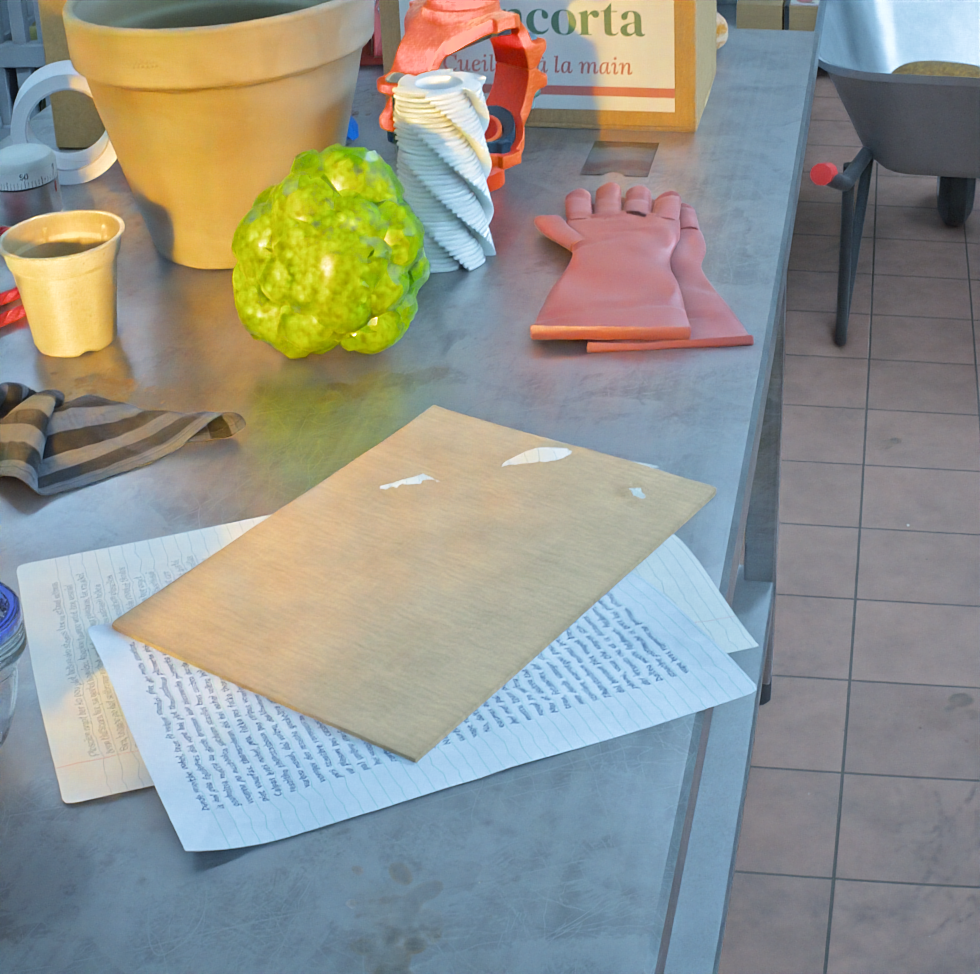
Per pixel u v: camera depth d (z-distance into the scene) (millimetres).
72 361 1225
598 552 972
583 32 1598
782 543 2649
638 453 1080
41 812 784
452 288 1316
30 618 931
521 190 1499
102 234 1254
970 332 3294
